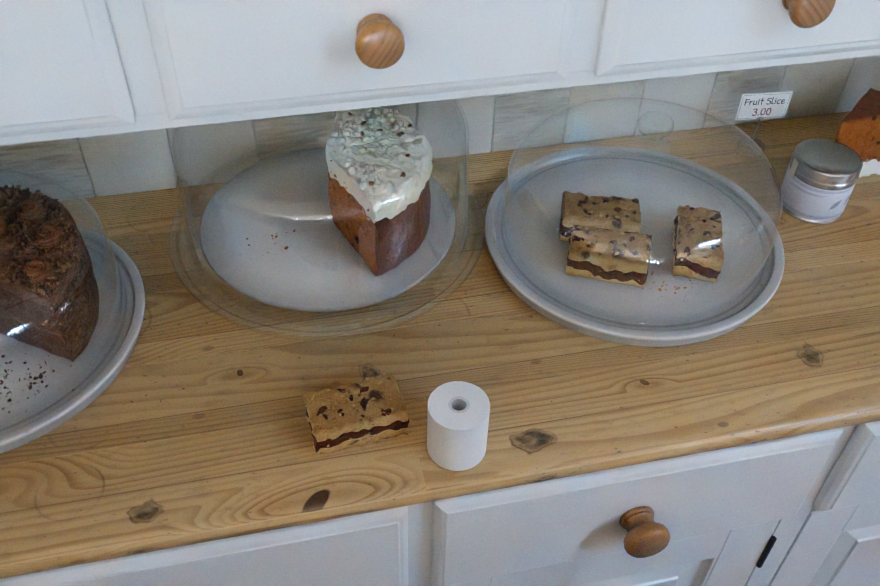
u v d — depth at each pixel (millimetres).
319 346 841
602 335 847
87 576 721
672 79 1061
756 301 870
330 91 663
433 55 661
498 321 869
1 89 607
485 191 1022
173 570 739
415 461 747
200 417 777
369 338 850
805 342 856
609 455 757
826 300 899
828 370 830
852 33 731
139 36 616
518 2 646
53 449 750
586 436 769
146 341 842
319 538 754
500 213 970
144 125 663
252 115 677
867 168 1042
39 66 601
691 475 818
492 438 766
